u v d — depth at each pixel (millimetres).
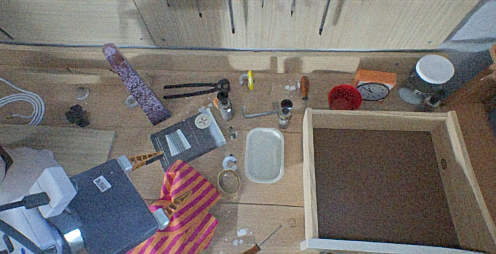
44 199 286
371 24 709
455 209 680
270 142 801
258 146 797
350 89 801
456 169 678
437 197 713
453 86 964
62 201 291
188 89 888
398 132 789
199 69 910
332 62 845
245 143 804
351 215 702
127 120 851
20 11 742
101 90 898
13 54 903
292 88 873
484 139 811
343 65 855
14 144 814
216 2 673
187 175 752
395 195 718
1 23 788
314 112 732
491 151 795
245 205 733
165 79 906
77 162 784
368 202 714
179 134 801
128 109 866
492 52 695
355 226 692
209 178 766
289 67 875
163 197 733
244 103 859
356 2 653
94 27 771
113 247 387
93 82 896
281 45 789
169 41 801
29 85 916
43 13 740
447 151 711
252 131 786
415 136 782
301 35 752
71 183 301
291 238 697
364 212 704
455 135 684
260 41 779
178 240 693
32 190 302
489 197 755
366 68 863
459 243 670
